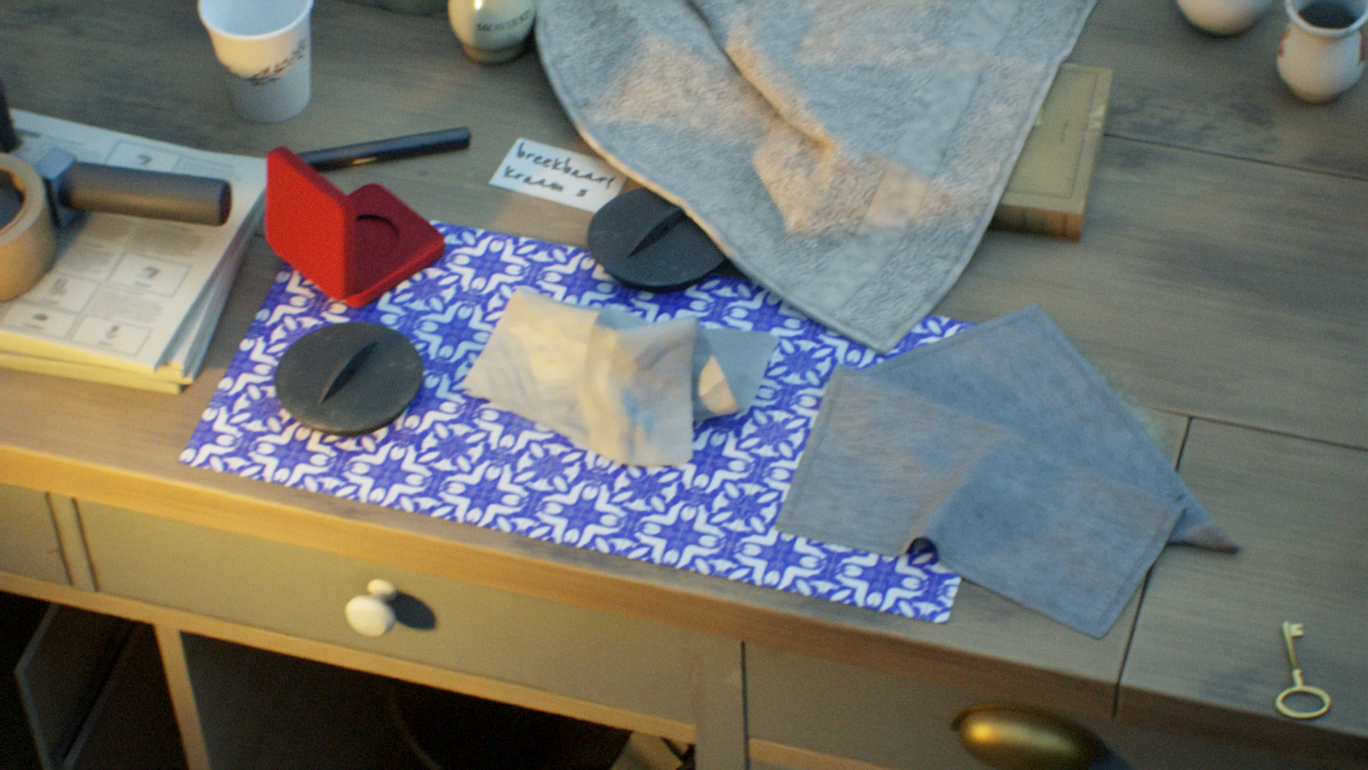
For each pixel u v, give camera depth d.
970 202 2.294
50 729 2.672
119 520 2.306
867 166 2.301
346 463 2.191
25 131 2.365
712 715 2.262
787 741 2.262
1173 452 2.172
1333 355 2.225
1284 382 2.210
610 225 2.306
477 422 2.211
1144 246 2.300
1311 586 2.093
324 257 2.253
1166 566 2.108
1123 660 2.062
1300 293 2.264
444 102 2.425
